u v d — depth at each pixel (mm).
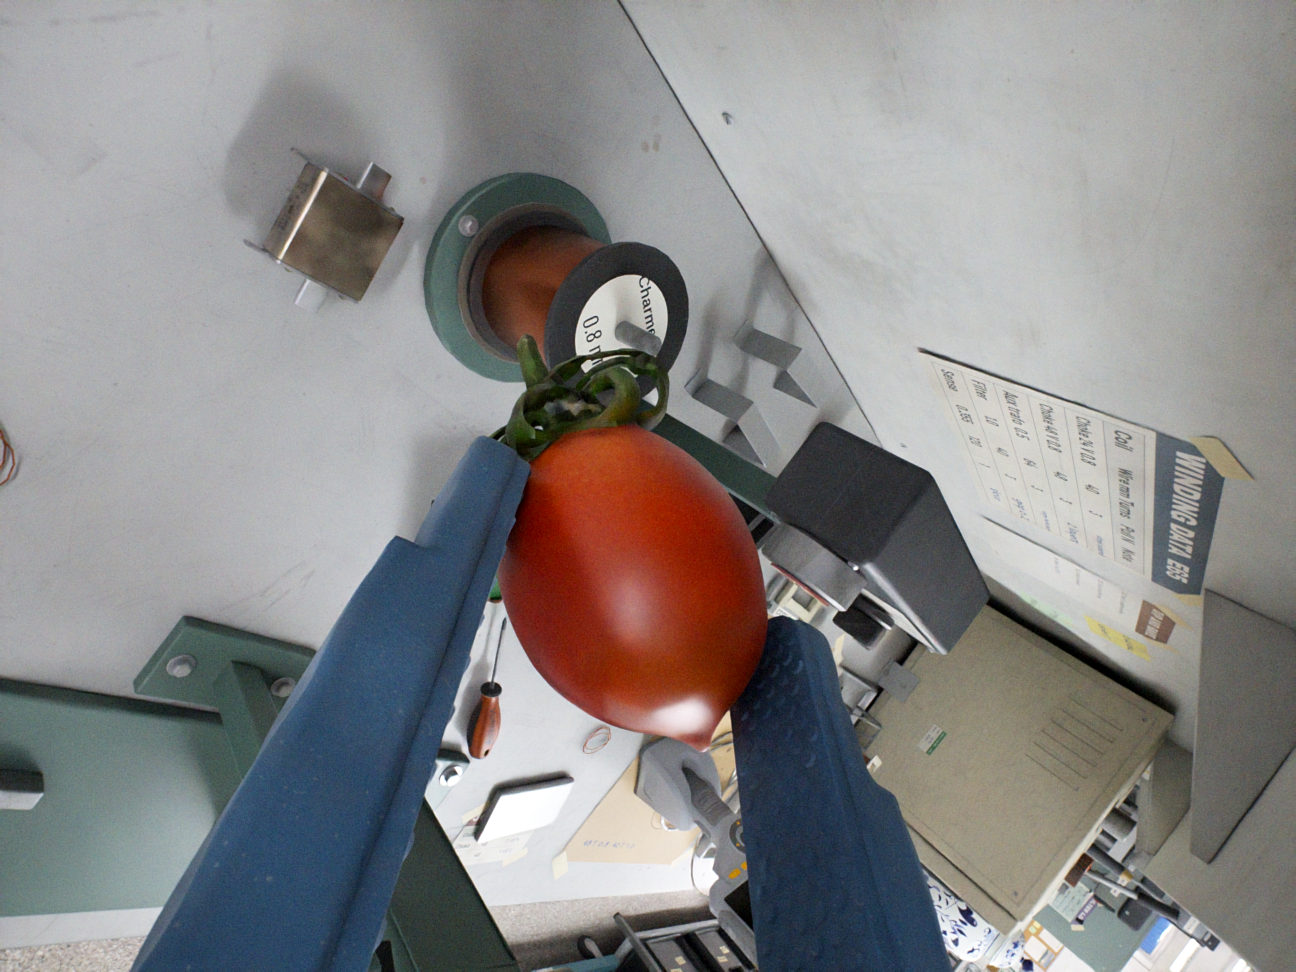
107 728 391
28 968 1465
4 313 295
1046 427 512
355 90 337
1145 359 372
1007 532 799
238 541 404
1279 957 220
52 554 347
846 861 104
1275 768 512
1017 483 647
